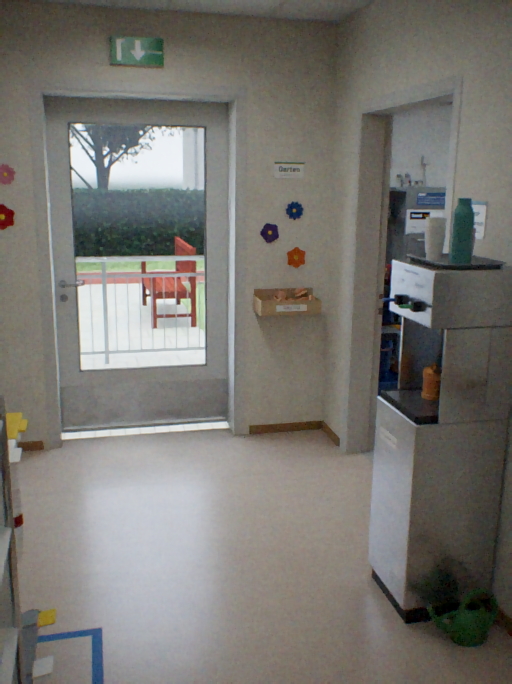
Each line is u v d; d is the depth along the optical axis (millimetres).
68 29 3807
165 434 4598
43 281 4083
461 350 2435
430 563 2618
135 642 2546
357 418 4292
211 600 2805
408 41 3260
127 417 4667
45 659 2112
